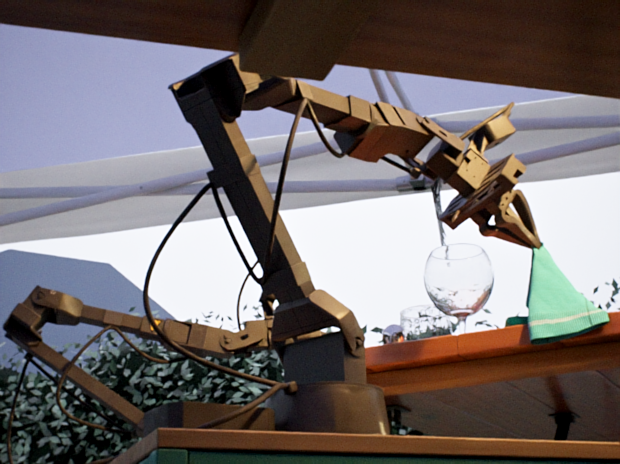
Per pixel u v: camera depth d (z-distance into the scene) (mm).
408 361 1430
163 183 4096
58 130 4111
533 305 1381
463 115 3948
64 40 3745
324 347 1194
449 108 3937
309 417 1133
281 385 1121
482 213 1448
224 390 7465
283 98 1247
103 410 7693
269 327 1867
